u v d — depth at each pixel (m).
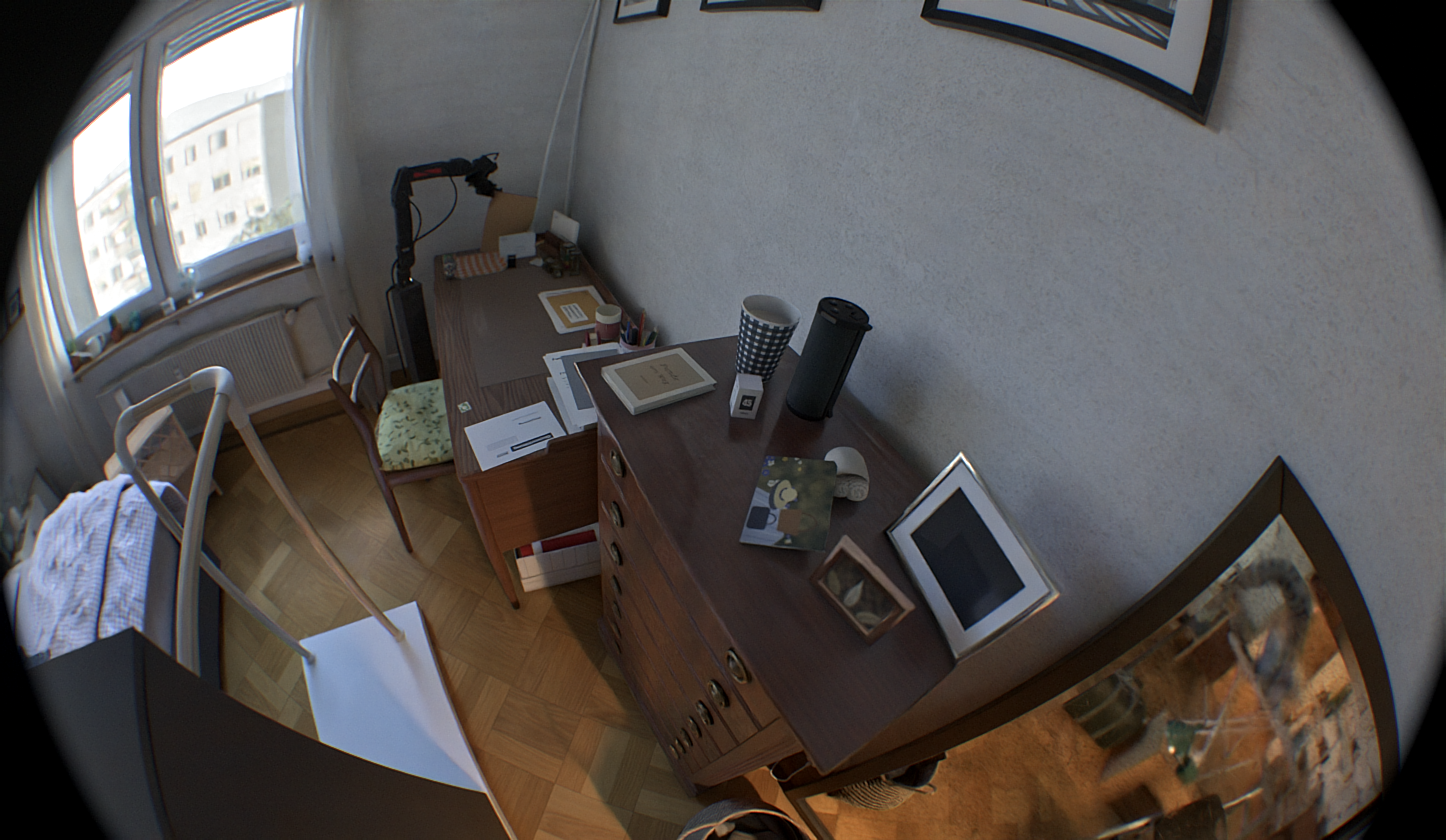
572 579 1.595
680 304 1.339
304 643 1.037
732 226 1.030
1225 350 0.306
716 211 1.067
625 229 1.555
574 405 1.062
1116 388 0.446
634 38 1.165
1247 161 0.200
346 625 1.153
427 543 1.542
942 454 0.715
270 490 1.428
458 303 1.437
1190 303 0.332
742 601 0.485
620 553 0.870
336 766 0.341
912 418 0.752
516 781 1.048
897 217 0.661
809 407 0.710
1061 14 0.289
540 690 1.286
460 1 1.029
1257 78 0.126
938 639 0.489
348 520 1.489
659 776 1.173
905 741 0.931
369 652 1.124
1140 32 0.220
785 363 0.839
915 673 0.452
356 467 1.675
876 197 0.681
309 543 1.351
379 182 1.412
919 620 0.505
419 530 1.569
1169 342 0.369
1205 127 0.228
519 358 1.277
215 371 0.447
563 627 1.467
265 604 1.097
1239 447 0.308
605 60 1.385
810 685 0.427
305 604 1.180
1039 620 0.600
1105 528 0.490
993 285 0.562
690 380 0.720
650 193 1.331
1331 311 0.161
